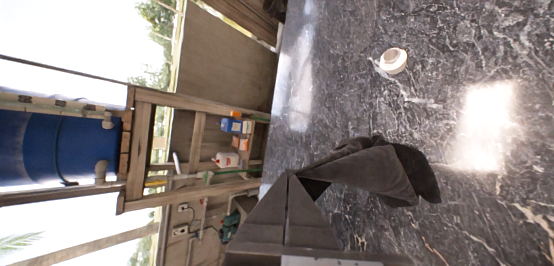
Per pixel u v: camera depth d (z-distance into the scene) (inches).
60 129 27.15
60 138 27.04
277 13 68.30
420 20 11.46
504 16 8.56
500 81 8.47
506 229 7.93
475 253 8.61
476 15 9.35
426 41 11.08
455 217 9.29
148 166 53.25
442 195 9.79
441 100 10.21
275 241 2.63
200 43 60.97
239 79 74.58
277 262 2.27
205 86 64.82
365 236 13.08
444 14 10.47
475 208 8.75
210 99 67.06
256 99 83.13
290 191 4.47
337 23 17.25
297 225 3.15
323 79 18.10
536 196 7.38
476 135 8.95
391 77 12.61
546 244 7.09
